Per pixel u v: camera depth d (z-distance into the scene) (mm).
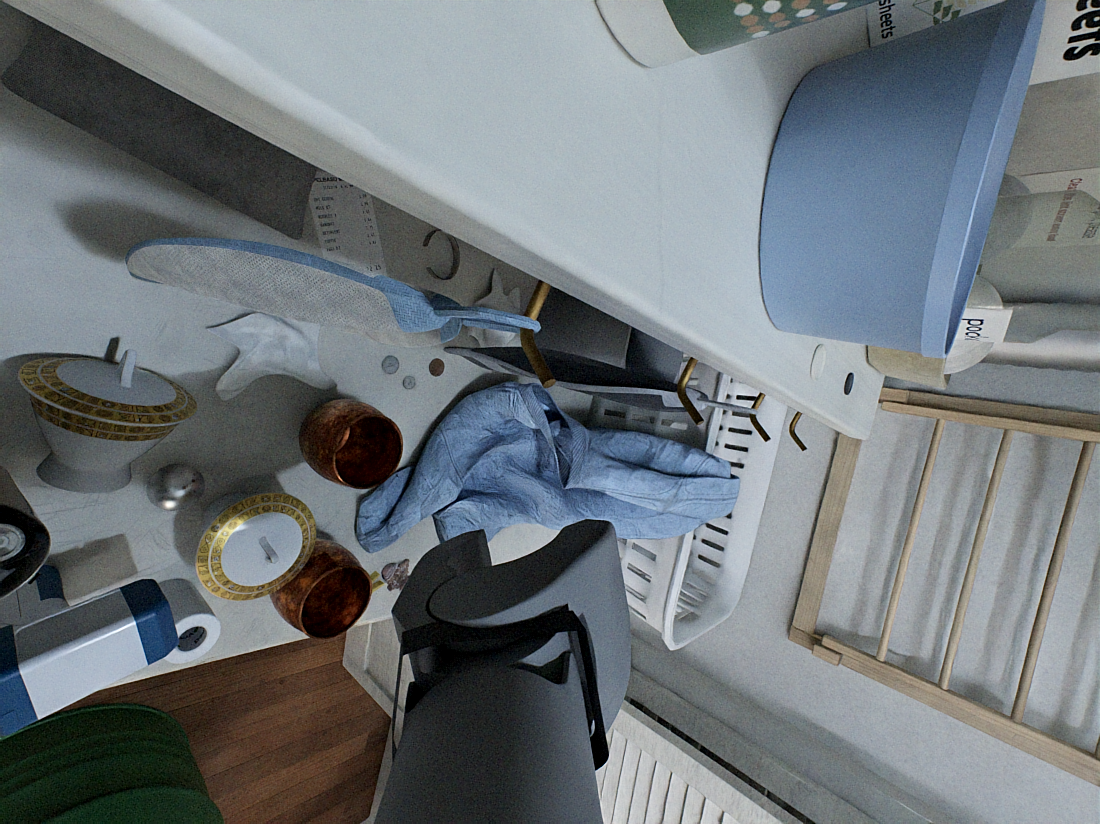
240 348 477
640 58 108
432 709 153
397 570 678
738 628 1080
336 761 1799
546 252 104
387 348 610
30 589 382
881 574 933
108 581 449
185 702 1380
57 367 364
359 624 665
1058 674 787
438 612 188
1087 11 202
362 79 69
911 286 160
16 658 308
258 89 61
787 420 1067
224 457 498
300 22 62
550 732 143
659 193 130
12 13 352
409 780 130
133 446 378
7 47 353
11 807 978
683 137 133
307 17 63
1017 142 478
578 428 703
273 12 60
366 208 556
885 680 899
